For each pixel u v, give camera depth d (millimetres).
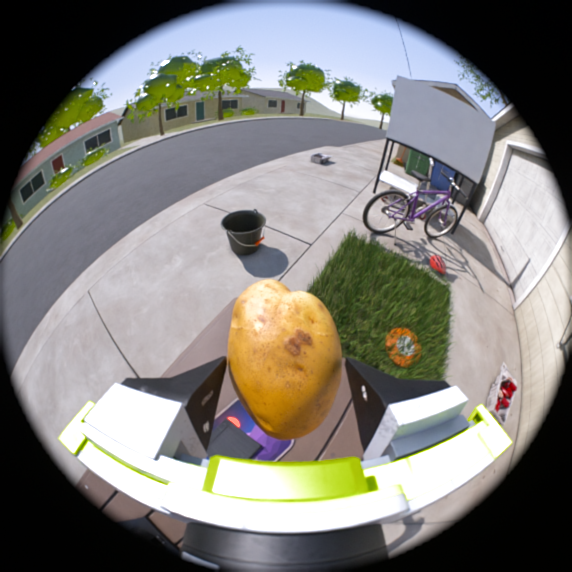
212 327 513
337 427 369
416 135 1626
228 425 344
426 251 1764
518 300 1258
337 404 399
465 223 2571
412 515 370
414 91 1197
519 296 1357
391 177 2574
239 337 117
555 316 525
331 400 114
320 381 107
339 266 1458
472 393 832
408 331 1128
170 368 427
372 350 1043
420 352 998
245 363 109
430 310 1224
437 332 1094
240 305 130
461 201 3336
